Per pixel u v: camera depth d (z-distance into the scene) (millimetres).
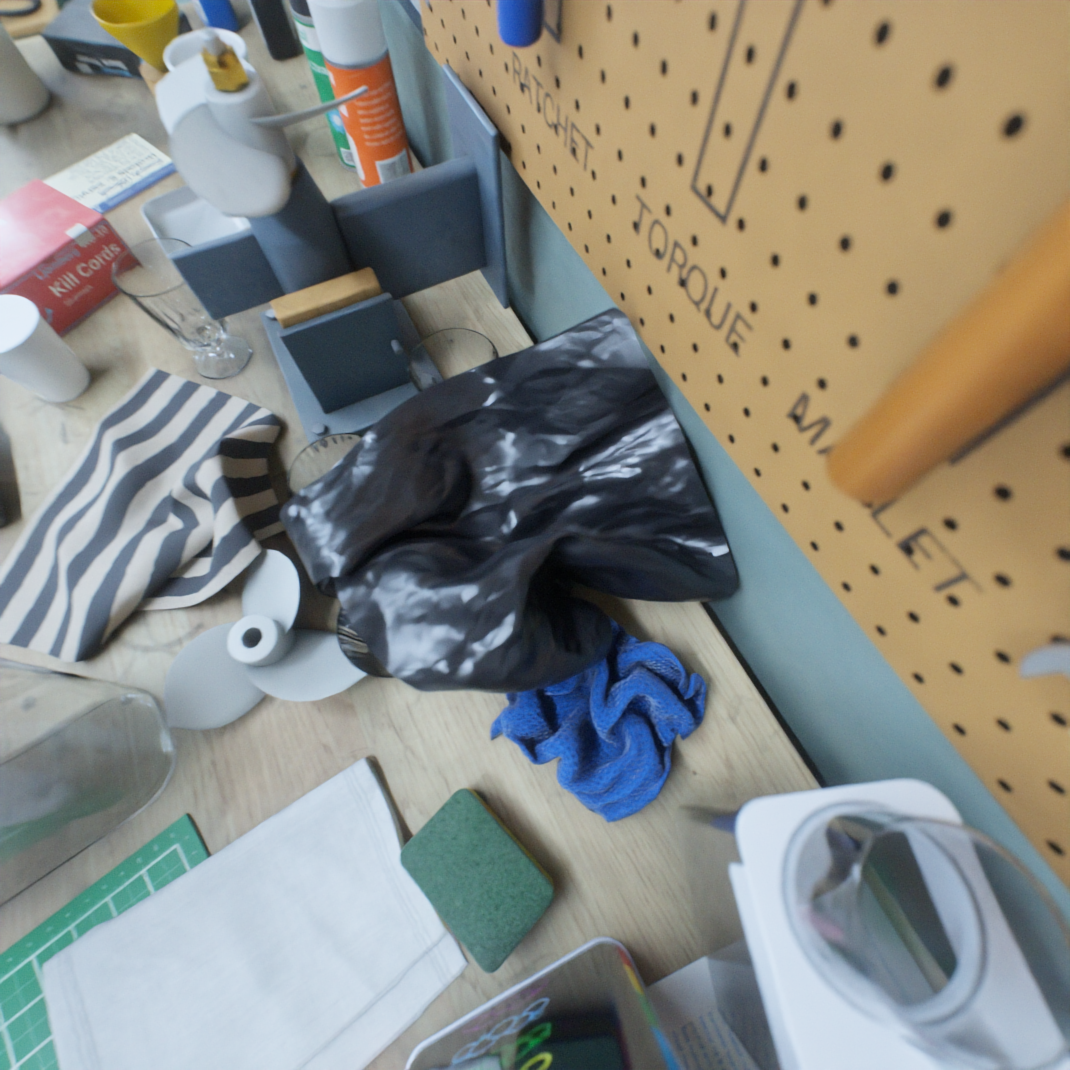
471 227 519
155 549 484
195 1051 362
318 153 748
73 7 825
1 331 521
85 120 786
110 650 478
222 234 683
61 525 514
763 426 291
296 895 396
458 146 495
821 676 382
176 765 439
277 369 600
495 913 365
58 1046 366
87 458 557
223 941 384
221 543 462
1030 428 175
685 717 414
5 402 591
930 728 305
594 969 336
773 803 250
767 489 310
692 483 396
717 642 466
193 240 680
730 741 434
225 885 397
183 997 373
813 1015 220
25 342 520
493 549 431
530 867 375
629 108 287
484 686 352
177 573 502
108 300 646
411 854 381
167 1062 360
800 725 439
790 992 223
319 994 373
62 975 380
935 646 246
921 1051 207
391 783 428
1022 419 176
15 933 398
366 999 371
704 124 245
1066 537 178
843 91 185
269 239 437
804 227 219
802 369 249
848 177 195
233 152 379
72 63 824
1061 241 114
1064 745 211
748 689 449
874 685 333
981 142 157
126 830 421
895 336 202
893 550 245
